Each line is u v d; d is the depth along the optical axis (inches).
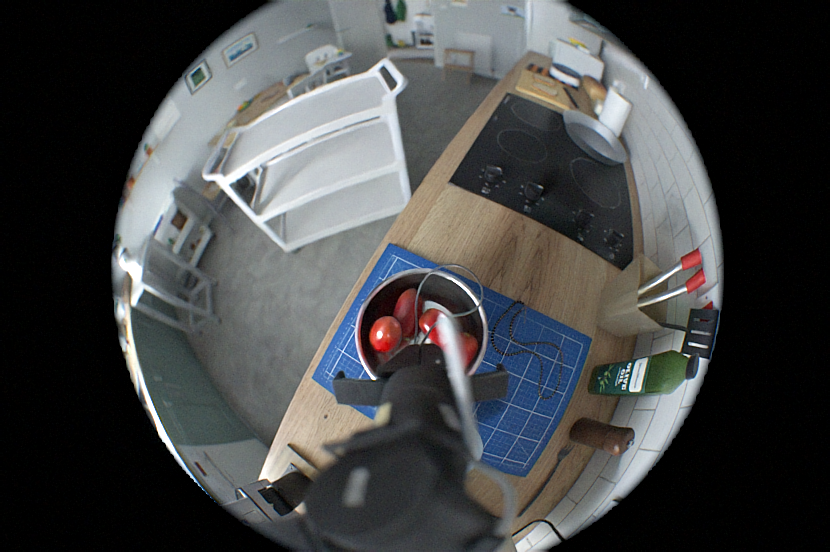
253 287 58.87
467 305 13.92
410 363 8.74
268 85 63.04
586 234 17.59
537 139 22.48
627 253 16.50
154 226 40.79
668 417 4.65
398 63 111.28
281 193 44.15
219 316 56.32
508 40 67.70
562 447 11.58
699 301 5.73
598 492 5.94
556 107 26.25
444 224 19.14
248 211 39.42
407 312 13.39
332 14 53.10
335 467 2.78
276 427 43.65
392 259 18.22
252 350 51.87
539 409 13.14
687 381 4.46
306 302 55.90
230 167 30.95
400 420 3.70
